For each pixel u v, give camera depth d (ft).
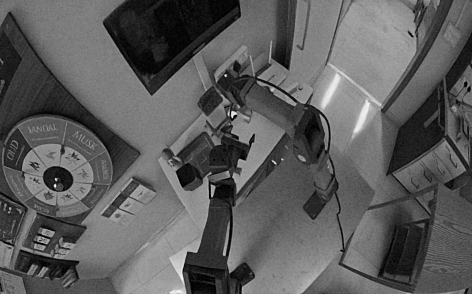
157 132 2.420
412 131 3.343
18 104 0.610
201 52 2.362
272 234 1.896
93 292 2.056
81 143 1.325
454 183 1.389
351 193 1.921
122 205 2.319
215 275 0.768
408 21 7.403
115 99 1.648
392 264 2.170
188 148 2.725
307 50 3.968
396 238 2.576
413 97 3.528
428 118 2.591
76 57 1.101
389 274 2.029
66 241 1.344
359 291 2.273
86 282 2.125
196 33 1.885
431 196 2.304
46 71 0.838
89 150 1.441
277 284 1.505
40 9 0.626
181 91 2.427
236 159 1.775
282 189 2.193
